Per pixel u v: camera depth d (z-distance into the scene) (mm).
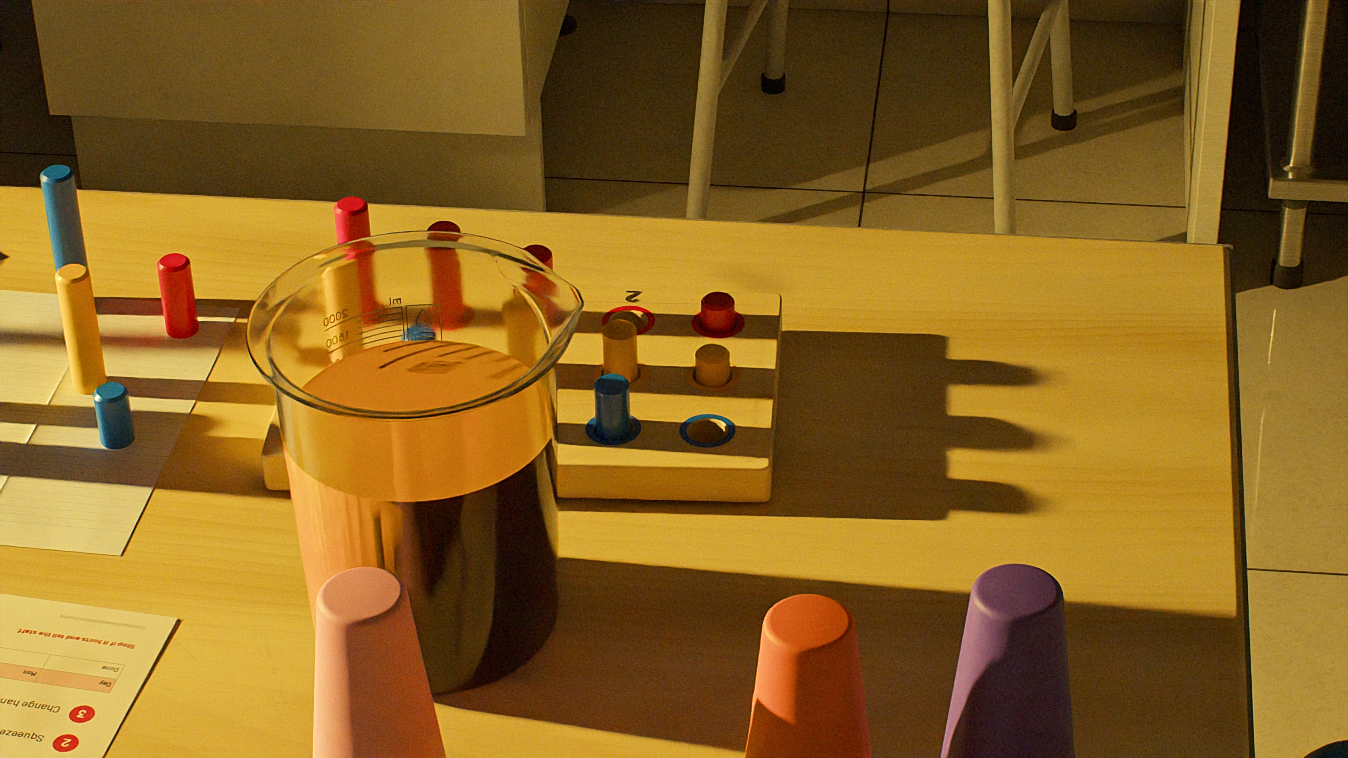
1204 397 1787
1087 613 1635
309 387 1585
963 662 1405
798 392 1799
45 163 3430
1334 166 3105
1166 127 3439
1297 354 3087
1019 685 1389
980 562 1671
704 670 1605
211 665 1617
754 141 3434
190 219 1962
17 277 1913
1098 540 1684
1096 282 1883
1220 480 1724
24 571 1682
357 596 1393
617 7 3685
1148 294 1872
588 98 3516
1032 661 1384
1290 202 3121
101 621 1646
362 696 1400
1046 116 3464
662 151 3421
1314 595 2788
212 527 1710
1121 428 1764
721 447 1714
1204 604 1639
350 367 1599
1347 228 3268
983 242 1921
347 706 1403
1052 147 3411
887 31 3625
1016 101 3148
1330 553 2836
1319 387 3042
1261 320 3136
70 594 1666
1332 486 2915
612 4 3691
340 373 1595
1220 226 3277
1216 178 3085
